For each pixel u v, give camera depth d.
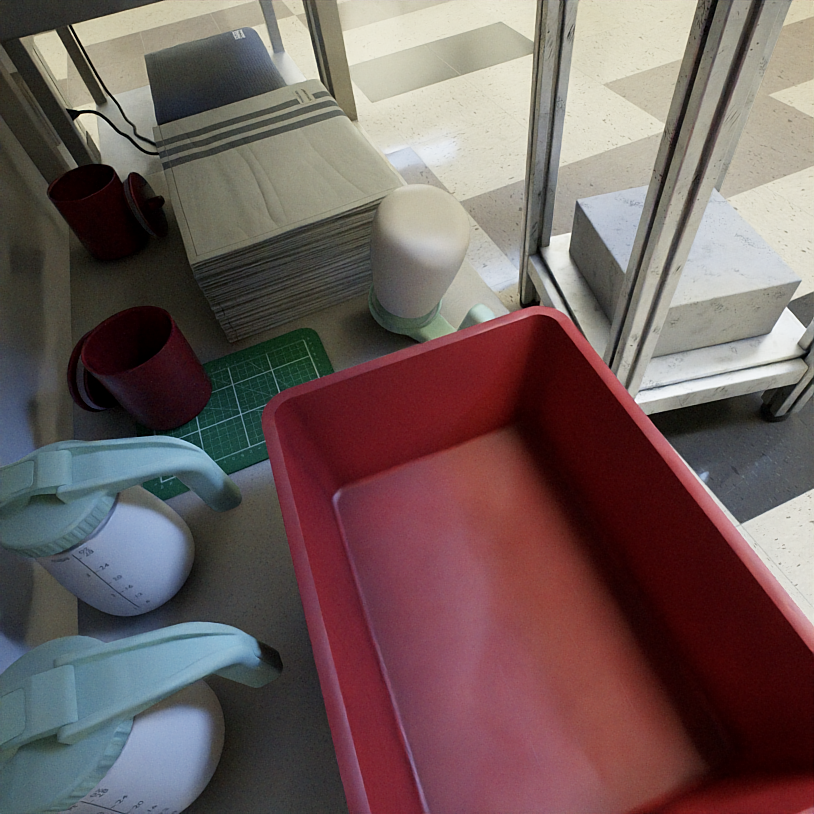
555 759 0.404
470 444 0.576
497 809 0.391
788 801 0.282
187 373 0.600
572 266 0.909
